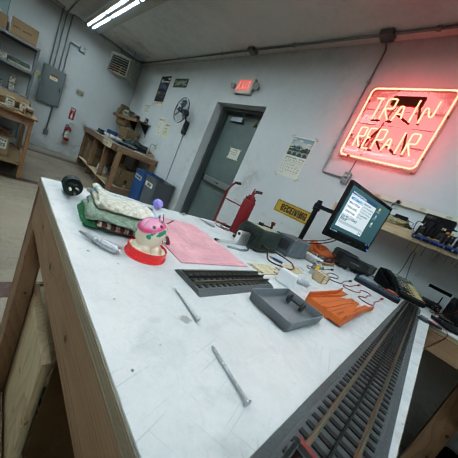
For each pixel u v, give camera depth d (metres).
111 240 0.447
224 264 0.589
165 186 3.730
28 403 0.512
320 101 2.375
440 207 1.639
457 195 1.590
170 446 0.173
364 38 2.073
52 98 4.838
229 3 2.426
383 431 0.270
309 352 0.378
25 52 4.419
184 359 0.254
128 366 0.218
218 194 3.558
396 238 1.782
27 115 2.904
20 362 0.625
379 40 2.055
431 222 1.406
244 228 0.911
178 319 0.313
